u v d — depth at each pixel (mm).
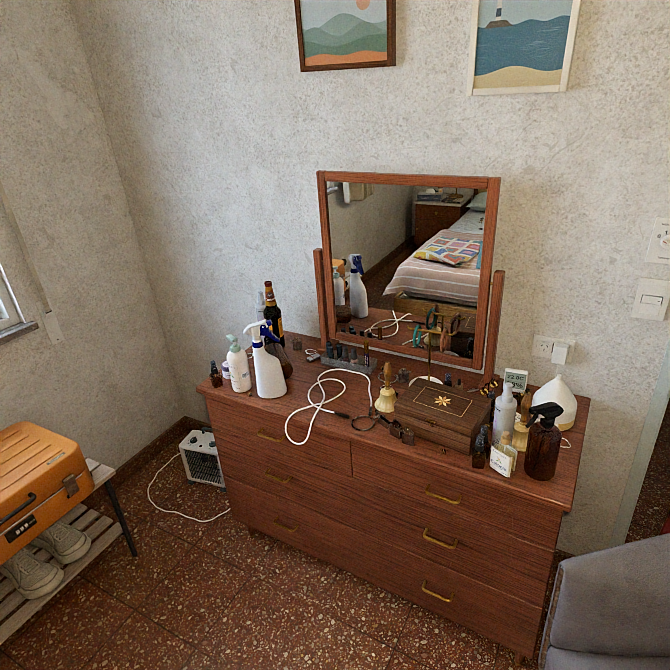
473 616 1550
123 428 2390
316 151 1616
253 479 1818
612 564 1125
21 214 1810
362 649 1685
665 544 1156
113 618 1841
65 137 1897
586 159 1260
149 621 1820
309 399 1590
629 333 1399
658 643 1141
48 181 1871
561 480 1237
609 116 1199
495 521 1326
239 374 1616
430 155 1443
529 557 1325
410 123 1430
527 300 1497
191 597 1889
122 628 1806
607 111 1197
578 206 1316
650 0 1079
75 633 1804
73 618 1853
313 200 1706
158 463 2547
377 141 1501
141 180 2073
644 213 1253
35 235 1865
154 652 1724
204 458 2289
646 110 1161
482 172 1394
